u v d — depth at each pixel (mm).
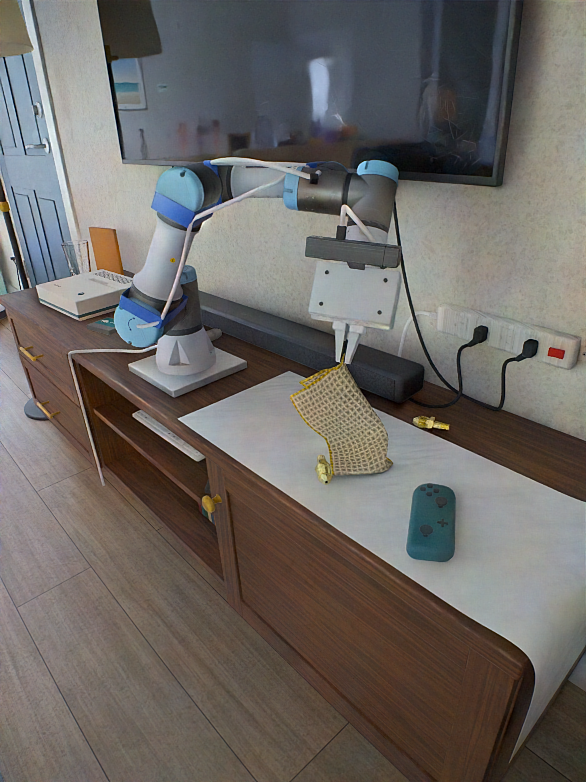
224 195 877
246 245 1355
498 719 567
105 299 1459
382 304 724
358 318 732
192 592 1281
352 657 779
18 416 2101
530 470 769
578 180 723
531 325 844
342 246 665
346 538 660
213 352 1108
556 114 713
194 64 1140
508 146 779
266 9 934
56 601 1264
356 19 808
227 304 1317
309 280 1222
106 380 1131
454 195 874
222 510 933
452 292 945
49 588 1302
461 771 658
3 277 3544
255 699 1032
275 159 1058
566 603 554
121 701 1034
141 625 1198
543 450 813
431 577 597
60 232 2386
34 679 1078
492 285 881
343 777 896
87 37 1592
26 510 1576
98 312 1455
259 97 1028
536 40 696
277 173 849
